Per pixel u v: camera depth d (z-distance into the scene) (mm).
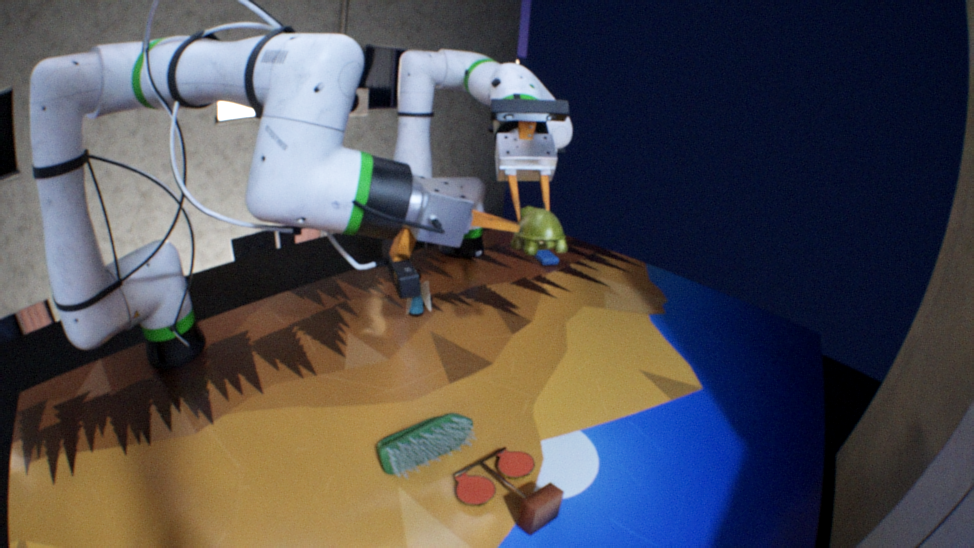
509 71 700
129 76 383
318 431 597
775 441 607
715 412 694
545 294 1117
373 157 447
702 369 828
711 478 544
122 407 528
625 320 1015
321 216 417
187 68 375
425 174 1138
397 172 448
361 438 598
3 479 660
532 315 1006
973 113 519
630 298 1136
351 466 544
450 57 1004
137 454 452
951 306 685
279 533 415
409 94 1017
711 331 988
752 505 481
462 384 748
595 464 584
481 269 1237
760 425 651
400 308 985
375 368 766
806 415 666
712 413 692
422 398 702
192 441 515
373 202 433
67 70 274
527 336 917
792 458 560
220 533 387
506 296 1088
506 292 1110
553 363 829
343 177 409
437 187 497
